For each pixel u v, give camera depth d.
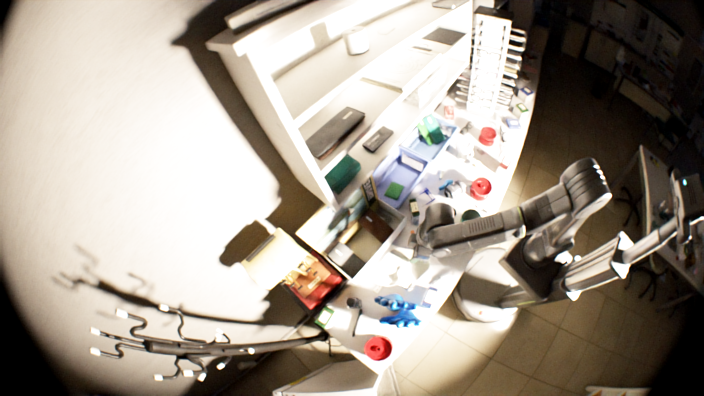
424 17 0.634
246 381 1.057
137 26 0.224
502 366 0.865
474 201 0.979
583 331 0.722
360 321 0.746
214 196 0.520
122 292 0.317
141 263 0.373
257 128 0.548
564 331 0.823
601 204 0.246
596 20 2.143
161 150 0.366
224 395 0.921
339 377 0.754
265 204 0.678
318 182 0.512
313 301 0.752
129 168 0.311
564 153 1.824
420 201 1.049
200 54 0.356
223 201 0.548
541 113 2.257
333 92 0.430
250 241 0.686
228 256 0.630
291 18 0.276
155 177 0.370
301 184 0.771
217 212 0.544
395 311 0.749
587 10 2.200
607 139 1.710
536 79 1.462
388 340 0.627
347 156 0.675
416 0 0.779
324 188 0.540
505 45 0.905
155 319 0.424
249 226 0.659
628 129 1.643
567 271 0.521
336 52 0.547
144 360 0.363
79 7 0.097
